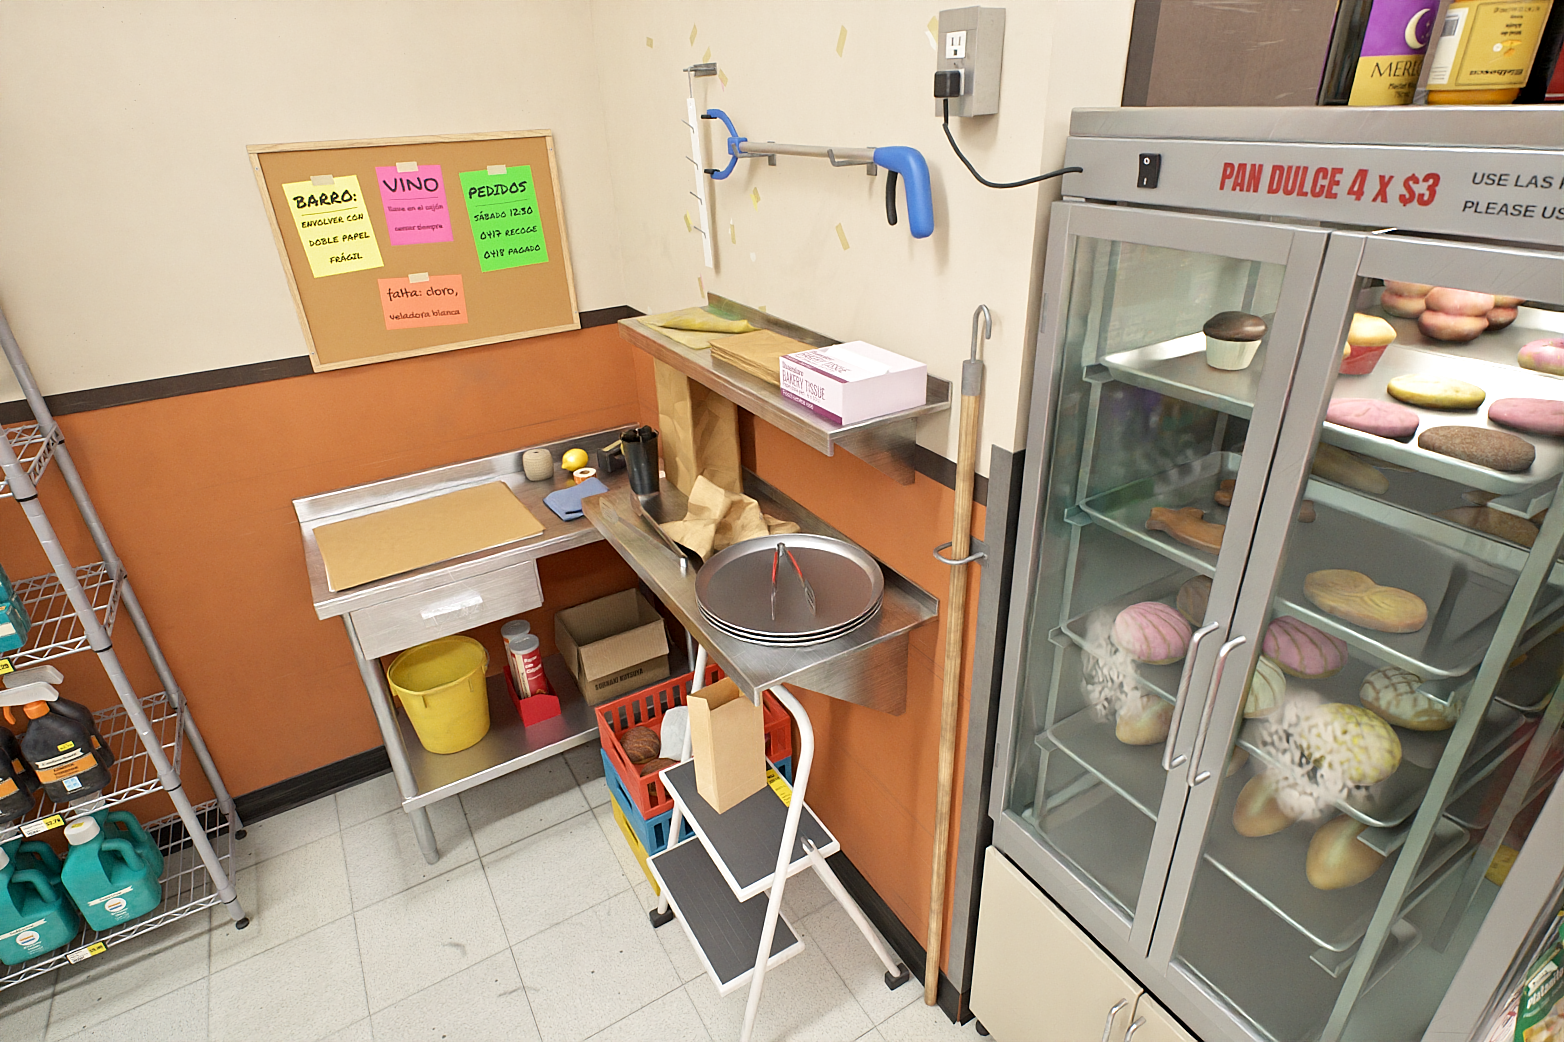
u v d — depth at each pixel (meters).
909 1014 1.781
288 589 2.145
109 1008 1.855
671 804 1.963
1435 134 0.673
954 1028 1.752
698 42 1.604
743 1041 1.659
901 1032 1.748
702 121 1.673
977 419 1.191
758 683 1.269
